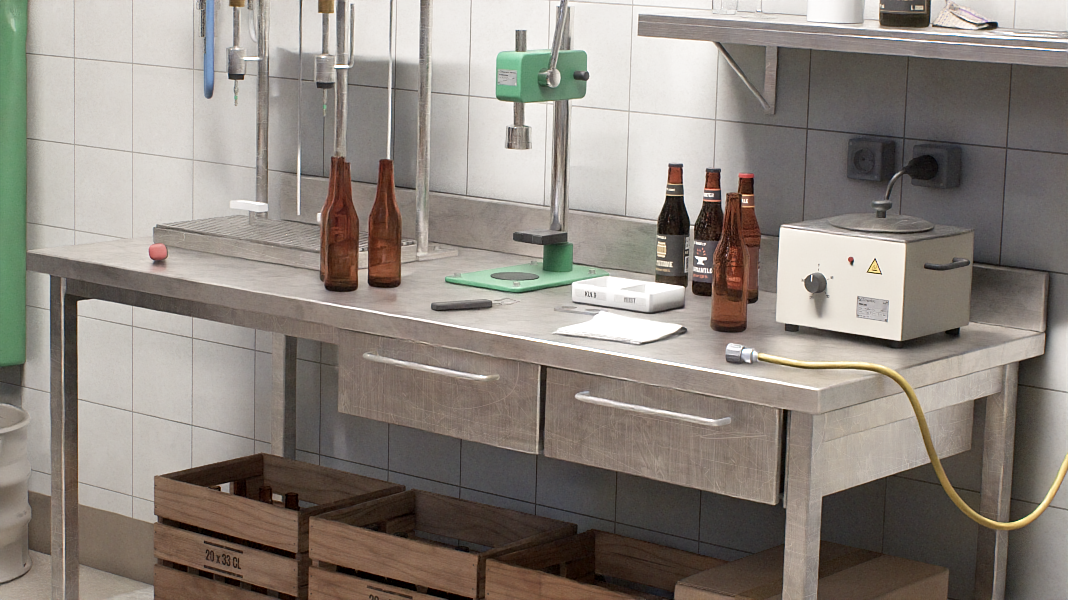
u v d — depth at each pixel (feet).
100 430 18.655
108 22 18.077
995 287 13.528
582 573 14.640
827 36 13.184
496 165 15.846
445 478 16.439
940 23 13.286
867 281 12.812
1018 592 13.755
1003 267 13.516
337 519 14.973
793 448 11.918
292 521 14.965
